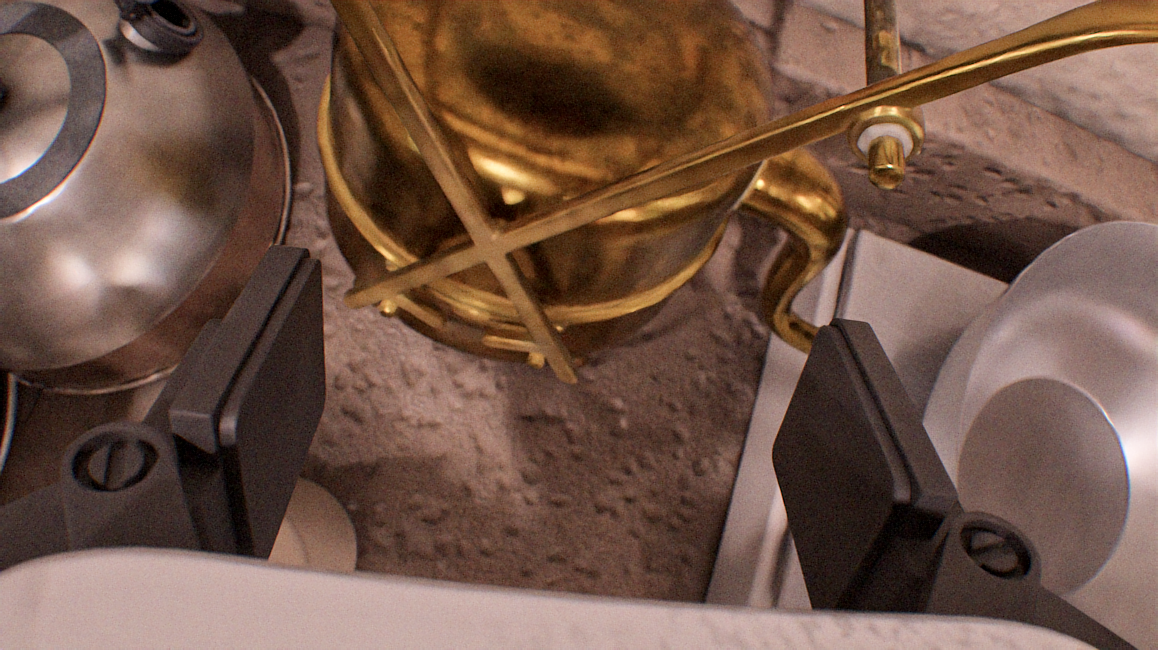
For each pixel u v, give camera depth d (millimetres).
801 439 123
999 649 56
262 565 53
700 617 56
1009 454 352
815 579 110
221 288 364
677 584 409
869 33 159
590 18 234
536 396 420
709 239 266
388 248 242
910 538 93
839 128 145
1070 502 352
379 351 411
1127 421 361
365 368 408
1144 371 357
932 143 380
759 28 365
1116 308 350
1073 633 83
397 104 166
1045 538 346
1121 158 388
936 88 132
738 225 461
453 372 415
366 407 404
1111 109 375
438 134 174
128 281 313
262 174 371
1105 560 349
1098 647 80
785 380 391
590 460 417
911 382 356
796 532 120
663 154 218
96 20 305
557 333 238
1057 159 379
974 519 90
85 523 68
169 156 314
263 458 95
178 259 326
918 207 448
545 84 214
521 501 406
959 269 374
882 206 460
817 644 55
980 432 352
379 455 400
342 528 362
